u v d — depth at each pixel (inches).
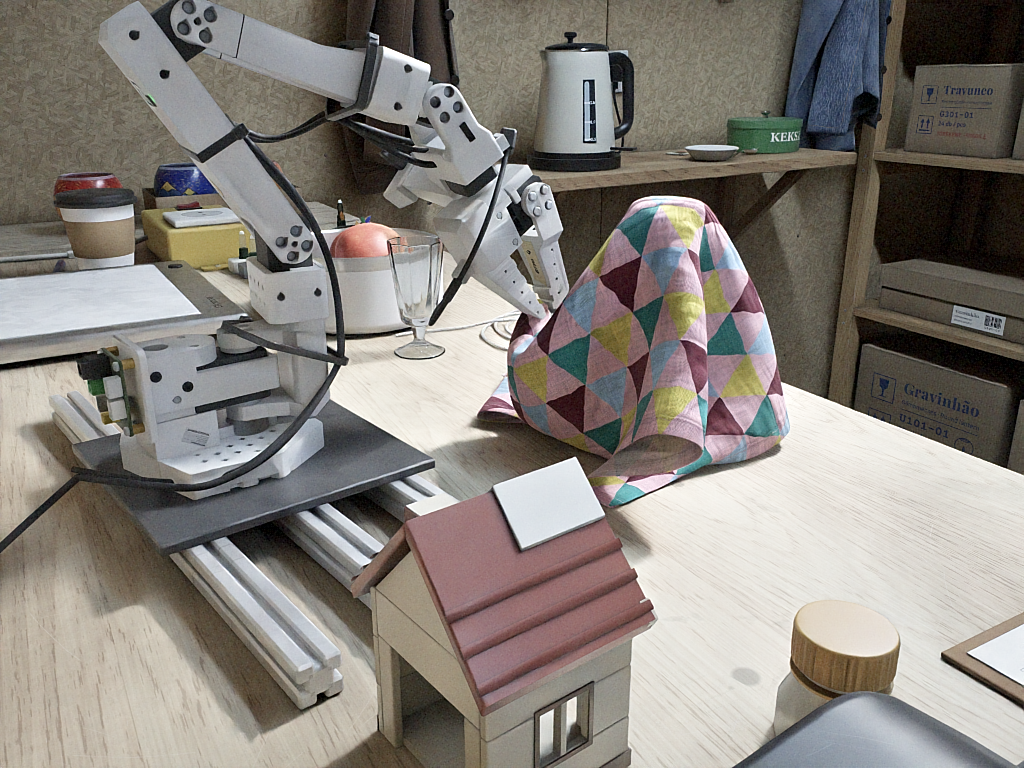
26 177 56.68
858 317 94.47
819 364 99.39
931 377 88.59
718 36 79.73
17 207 56.91
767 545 18.84
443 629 11.31
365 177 65.02
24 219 57.29
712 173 68.79
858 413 25.79
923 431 90.44
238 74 61.00
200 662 15.34
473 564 11.28
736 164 69.71
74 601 17.13
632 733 13.64
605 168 65.76
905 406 91.75
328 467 20.19
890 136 94.30
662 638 15.85
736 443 22.28
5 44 54.20
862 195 90.21
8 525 19.97
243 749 13.40
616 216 79.94
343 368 29.94
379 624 12.87
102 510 20.58
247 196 18.34
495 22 69.00
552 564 11.79
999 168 77.95
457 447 23.73
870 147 88.48
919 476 21.91
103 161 58.51
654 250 21.03
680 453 19.79
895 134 94.58
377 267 32.28
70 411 24.24
